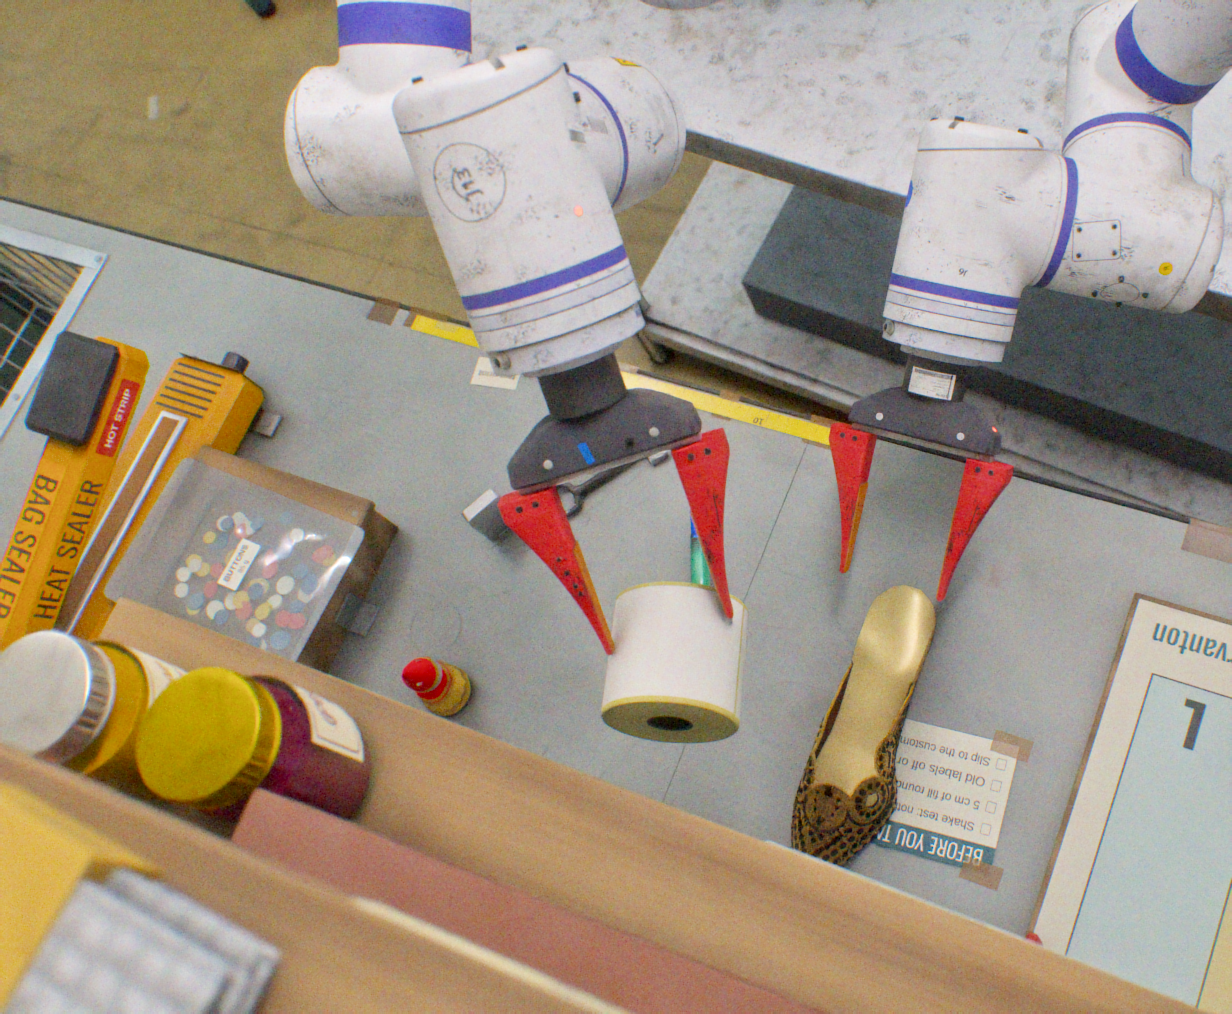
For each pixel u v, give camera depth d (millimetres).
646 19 1615
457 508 1358
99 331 1538
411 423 1406
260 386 1463
